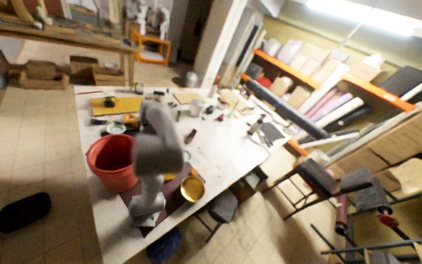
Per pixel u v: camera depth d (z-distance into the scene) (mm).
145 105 351
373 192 1501
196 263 1063
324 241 1663
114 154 547
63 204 1007
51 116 1495
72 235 907
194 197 630
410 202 1553
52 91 1760
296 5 2728
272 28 3186
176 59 4918
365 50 2156
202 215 1364
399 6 1080
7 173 994
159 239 878
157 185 256
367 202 1453
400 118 1874
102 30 1998
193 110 1082
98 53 3093
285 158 2822
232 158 938
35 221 880
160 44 3985
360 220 1894
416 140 1601
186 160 760
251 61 3792
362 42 2160
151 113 237
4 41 2125
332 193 1232
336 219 1596
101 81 2066
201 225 1291
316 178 1330
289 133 1699
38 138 1272
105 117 716
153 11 3597
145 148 171
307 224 1770
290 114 1738
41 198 967
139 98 1008
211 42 2857
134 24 3225
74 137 1429
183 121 1033
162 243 787
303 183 2400
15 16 1265
